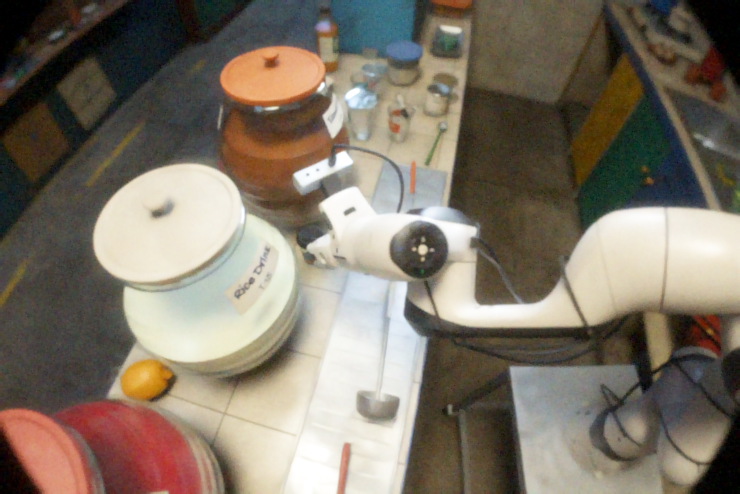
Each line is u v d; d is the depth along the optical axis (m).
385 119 1.135
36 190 2.093
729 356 0.291
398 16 1.204
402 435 0.624
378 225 0.421
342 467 0.560
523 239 2.027
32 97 1.883
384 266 0.404
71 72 2.108
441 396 1.536
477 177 2.294
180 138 2.428
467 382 1.572
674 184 1.250
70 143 2.276
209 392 0.659
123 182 2.184
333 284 0.797
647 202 1.425
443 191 0.958
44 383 1.470
